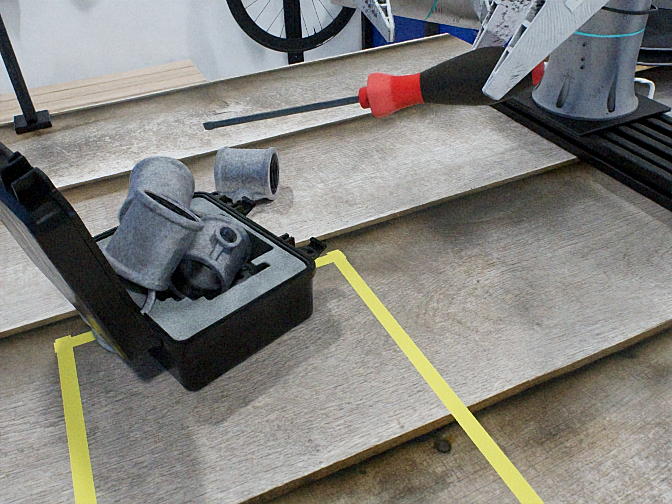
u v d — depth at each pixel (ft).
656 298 2.176
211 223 2.192
